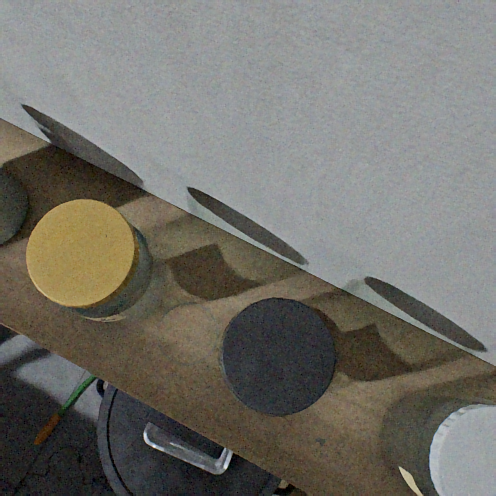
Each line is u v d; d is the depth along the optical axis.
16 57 0.317
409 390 0.445
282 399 0.321
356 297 0.464
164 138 0.322
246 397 0.321
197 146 0.306
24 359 1.622
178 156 0.342
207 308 0.462
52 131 0.452
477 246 0.244
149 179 0.440
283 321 0.332
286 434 0.437
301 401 0.320
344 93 0.182
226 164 0.310
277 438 0.436
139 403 1.012
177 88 0.245
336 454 0.433
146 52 0.227
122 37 0.225
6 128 0.504
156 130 0.315
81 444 1.562
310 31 0.160
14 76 0.356
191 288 0.466
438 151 0.186
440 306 0.365
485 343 0.398
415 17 0.134
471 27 0.128
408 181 0.218
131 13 0.202
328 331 0.330
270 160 0.271
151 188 0.468
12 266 0.472
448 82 0.151
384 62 0.156
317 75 0.179
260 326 0.331
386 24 0.141
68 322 0.459
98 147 0.425
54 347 0.454
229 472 0.982
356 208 0.274
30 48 0.291
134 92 0.276
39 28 0.259
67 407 1.568
